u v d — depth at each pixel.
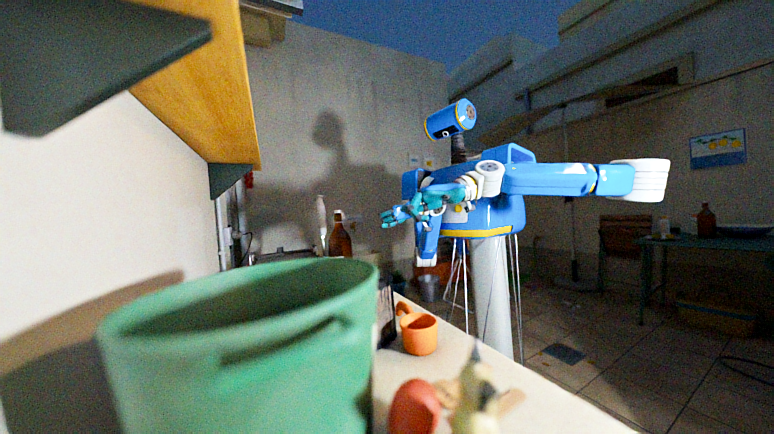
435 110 3.690
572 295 2.682
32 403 0.218
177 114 0.516
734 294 1.977
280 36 2.597
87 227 0.301
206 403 0.162
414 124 3.501
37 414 0.221
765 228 1.653
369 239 3.123
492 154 0.792
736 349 1.611
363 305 0.236
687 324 1.931
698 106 2.068
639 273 2.481
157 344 0.155
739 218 1.929
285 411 0.180
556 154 3.101
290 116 2.712
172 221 0.565
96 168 0.326
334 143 2.940
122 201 0.377
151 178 0.479
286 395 0.180
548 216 3.248
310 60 2.832
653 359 1.578
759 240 1.643
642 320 1.972
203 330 0.312
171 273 0.535
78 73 0.231
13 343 0.206
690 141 2.115
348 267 0.382
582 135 2.834
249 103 0.492
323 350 0.151
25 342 0.216
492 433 0.211
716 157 2.000
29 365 0.218
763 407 1.185
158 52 0.259
